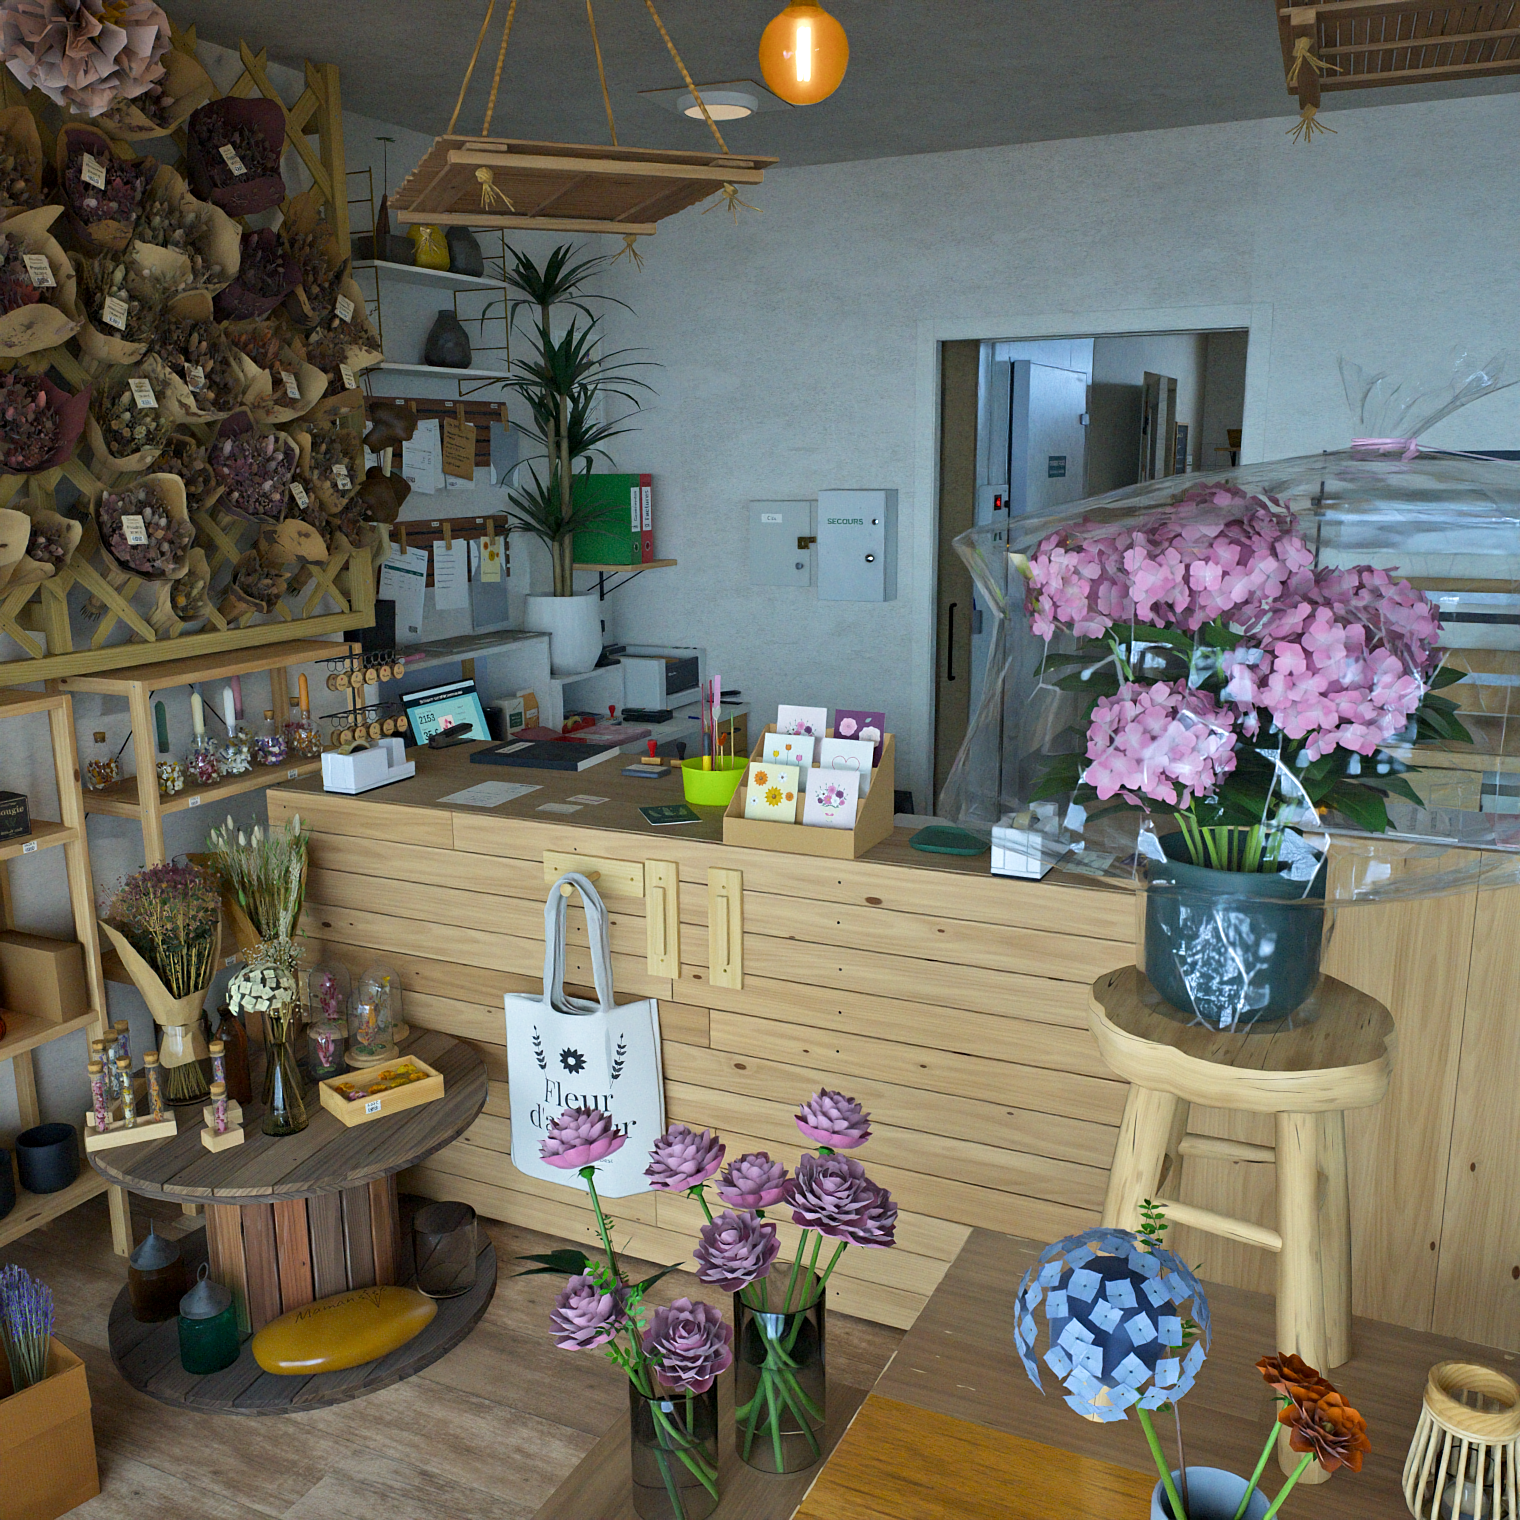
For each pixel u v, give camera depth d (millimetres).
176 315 2973
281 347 3310
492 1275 2947
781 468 5119
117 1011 3368
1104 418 7197
